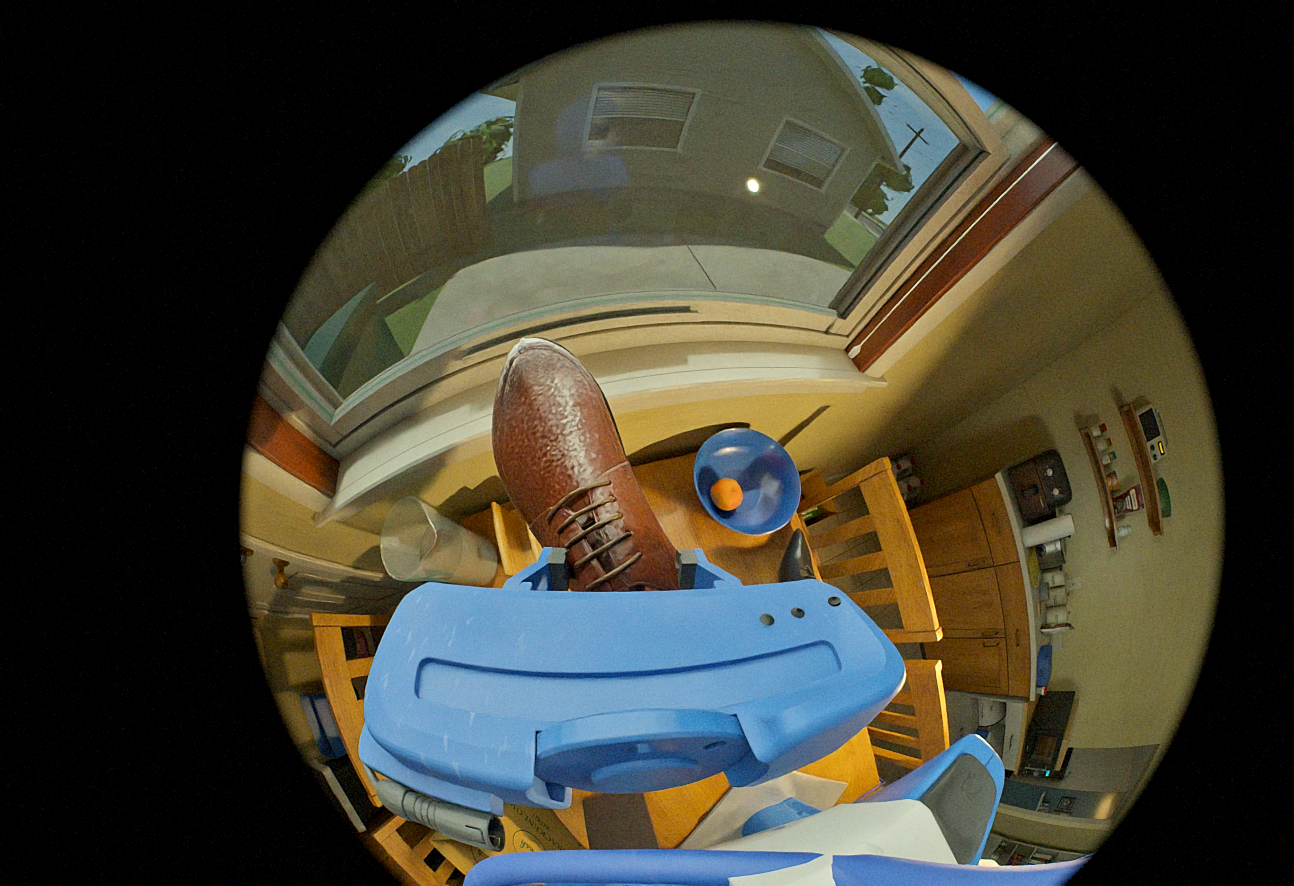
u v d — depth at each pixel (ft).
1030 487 2.523
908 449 5.399
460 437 0.758
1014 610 2.839
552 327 0.807
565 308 0.790
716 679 0.248
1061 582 2.495
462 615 0.203
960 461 4.605
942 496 4.271
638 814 0.939
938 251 0.751
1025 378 2.577
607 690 0.207
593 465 0.454
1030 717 2.384
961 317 1.106
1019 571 2.749
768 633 0.311
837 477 5.450
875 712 0.218
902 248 0.811
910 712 4.640
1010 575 2.909
